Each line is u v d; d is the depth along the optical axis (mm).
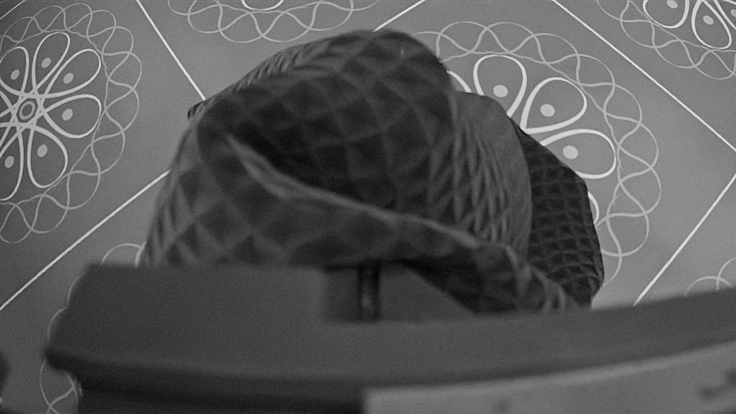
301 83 105
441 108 117
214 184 88
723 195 277
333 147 109
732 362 53
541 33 317
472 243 106
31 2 278
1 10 271
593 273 237
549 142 280
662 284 248
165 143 247
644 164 281
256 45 285
